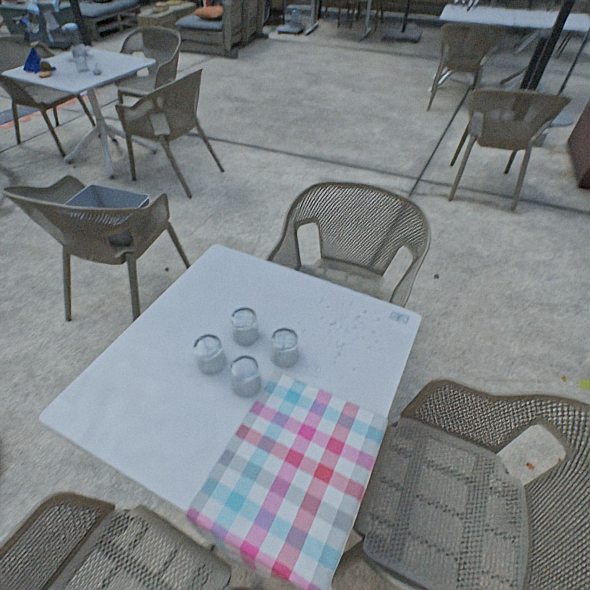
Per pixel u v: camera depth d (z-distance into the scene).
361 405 1.001
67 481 1.567
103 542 1.037
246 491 0.856
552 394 1.036
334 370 1.074
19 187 1.763
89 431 0.952
